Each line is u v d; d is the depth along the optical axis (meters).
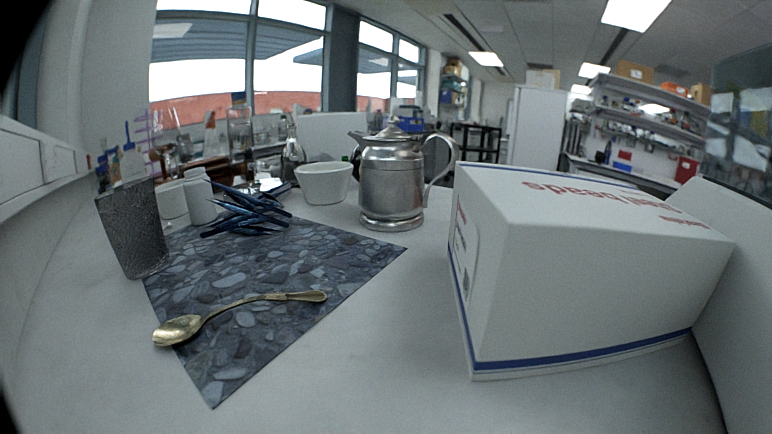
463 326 0.168
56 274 0.119
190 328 0.138
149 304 0.150
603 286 0.110
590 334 0.126
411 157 0.292
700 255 0.106
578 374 0.139
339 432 0.103
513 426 0.111
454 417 0.117
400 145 0.284
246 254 0.245
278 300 0.168
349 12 2.731
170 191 0.302
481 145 4.499
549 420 0.112
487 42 3.753
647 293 0.115
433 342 0.166
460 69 5.234
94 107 0.578
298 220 0.337
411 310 0.194
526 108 2.157
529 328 0.119
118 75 0.657
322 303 0.190
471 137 5.801
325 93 3.029
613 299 0.115
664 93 1.484
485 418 0.116
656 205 0.158
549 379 0.138
